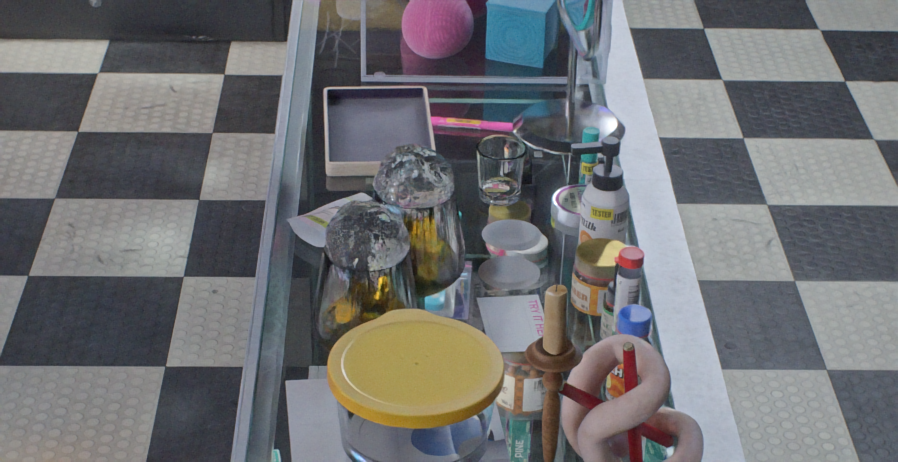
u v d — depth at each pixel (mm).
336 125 1740
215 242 3359
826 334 3139
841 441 2868
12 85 3919
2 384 2945
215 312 3150
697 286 1505
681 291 1497
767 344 3106
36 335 3073
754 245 3400
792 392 2983
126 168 3602
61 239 3354
